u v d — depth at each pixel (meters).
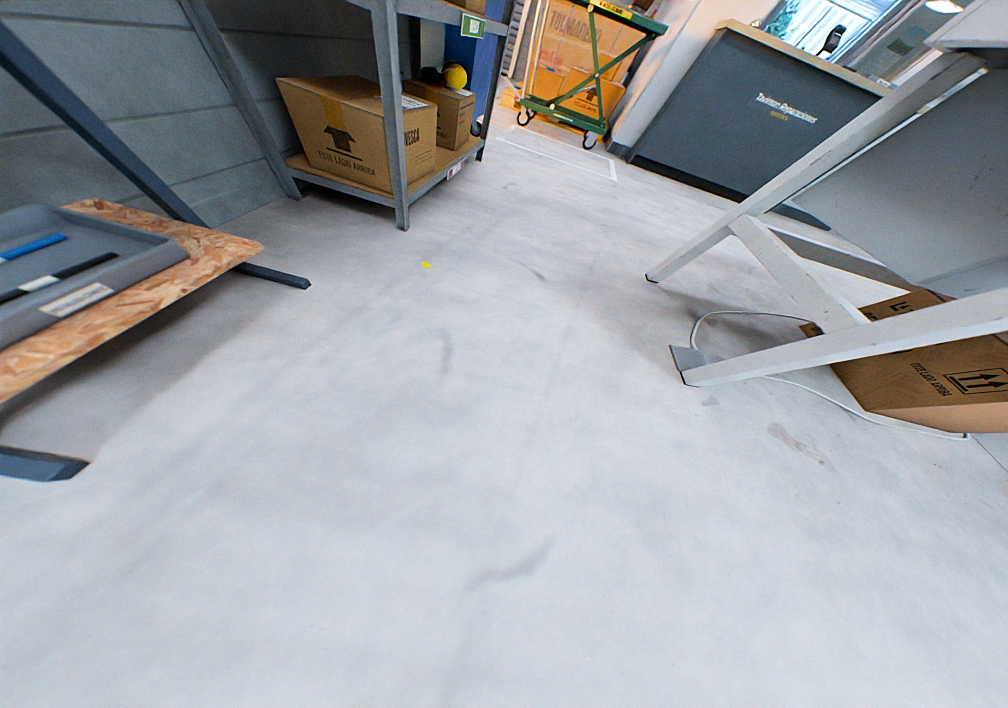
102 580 0.303
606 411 0.625
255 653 0.298
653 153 2.188
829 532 0.575
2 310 0.308
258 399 0.457
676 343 0.862
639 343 0.814
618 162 2.259
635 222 1.461
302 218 0.780
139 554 0.321
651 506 0.513
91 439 0.373
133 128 0.474
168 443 0.391
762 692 0.386
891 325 0.422
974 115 0.454
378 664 0.315
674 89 1.942
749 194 2.334
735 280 1.309
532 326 0.741
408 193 0.810
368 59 0.902
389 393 0.521
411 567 0.374
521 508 0.455
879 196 0.536
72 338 0.311
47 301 0.302
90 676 0.266
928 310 0.393
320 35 0.717
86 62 0.402
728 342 0.944
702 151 2.110
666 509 0.517
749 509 0.561
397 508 0.412
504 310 0.753
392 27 0.445
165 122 0.508
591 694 0.343
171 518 0.346
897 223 0.499
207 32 0.499
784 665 0.412
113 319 0.335
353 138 0.652
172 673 0.278
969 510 0.725
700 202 2.113
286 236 0.717
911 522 0.649
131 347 0.457
